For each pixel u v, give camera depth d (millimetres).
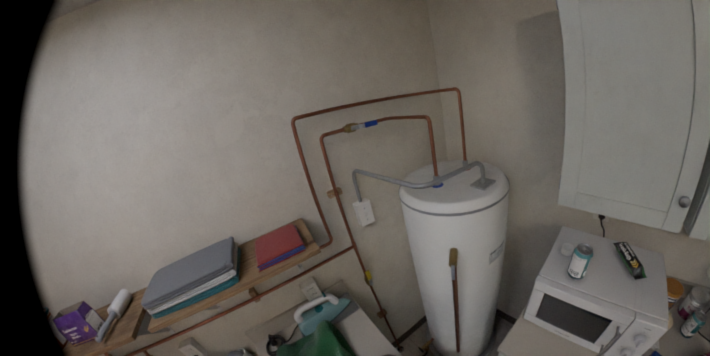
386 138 1008
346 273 964
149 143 366
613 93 385
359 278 1023
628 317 343
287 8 587
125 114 292
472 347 1061
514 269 1201
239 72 539
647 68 299
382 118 916
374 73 900
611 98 393
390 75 959
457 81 1085
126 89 279
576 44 407
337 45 758
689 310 329
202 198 513
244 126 588
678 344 285
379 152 994
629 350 331
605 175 461
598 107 427
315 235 832
